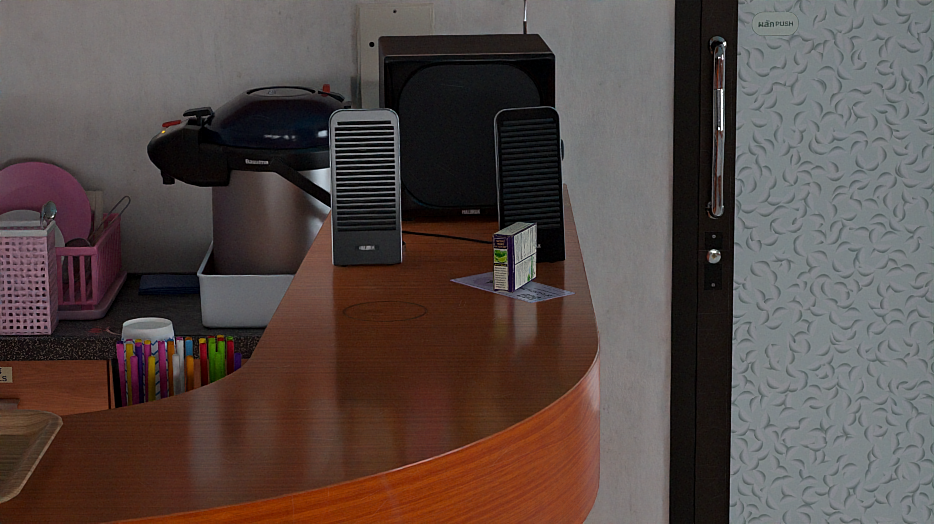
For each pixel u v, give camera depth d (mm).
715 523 4394
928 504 4407
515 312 2879
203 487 2236
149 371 2661
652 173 4235
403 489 2299
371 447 2354
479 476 2381
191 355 2666
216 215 3952
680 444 4339
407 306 2912
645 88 4202
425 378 2597
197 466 2298
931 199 4282
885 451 4384
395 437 2386
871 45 4220
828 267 4308
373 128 3101
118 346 2695
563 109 4209
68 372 3891
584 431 2611
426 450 2343
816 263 4306
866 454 4386
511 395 2530
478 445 2373
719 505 4387
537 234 3119
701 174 4251
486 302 2929
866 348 4341
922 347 4342
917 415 4370
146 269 4269
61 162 4226
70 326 3925
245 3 4166
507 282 2968
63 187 4139
